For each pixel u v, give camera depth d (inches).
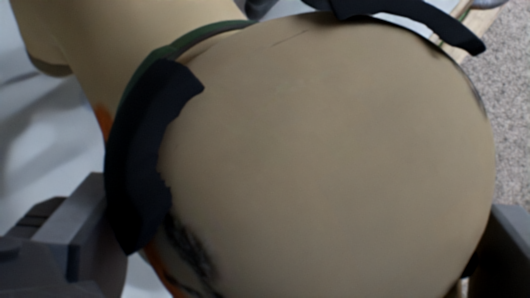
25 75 12.77
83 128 12.55
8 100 12.53
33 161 12.17
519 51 49.17
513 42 49.40
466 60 48.17
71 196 4.82
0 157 12.10
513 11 50.49
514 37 49.58
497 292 5.06
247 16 13.32
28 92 12.65
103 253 4.71
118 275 5.29
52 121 12.51
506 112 47.02
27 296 2.95
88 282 3.13
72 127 12.52
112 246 4.98
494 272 5.16
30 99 12.60
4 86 12.62
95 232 4.43
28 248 3.88
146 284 11.65
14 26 13.12
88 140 12.47
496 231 5.20
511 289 4.79
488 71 48.10
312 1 14.28
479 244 5.58
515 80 48.15
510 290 4.80
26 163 12.13
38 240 4.09
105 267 4.81
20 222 4.74
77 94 12.78
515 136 46.40
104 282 4.82
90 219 4.46
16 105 12.52
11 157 12.13
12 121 12.39
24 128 12.37
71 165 12.25
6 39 12.99
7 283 3.48
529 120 47.06
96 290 3.05
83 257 4.18
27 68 12.83
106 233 4.75
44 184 12.04
